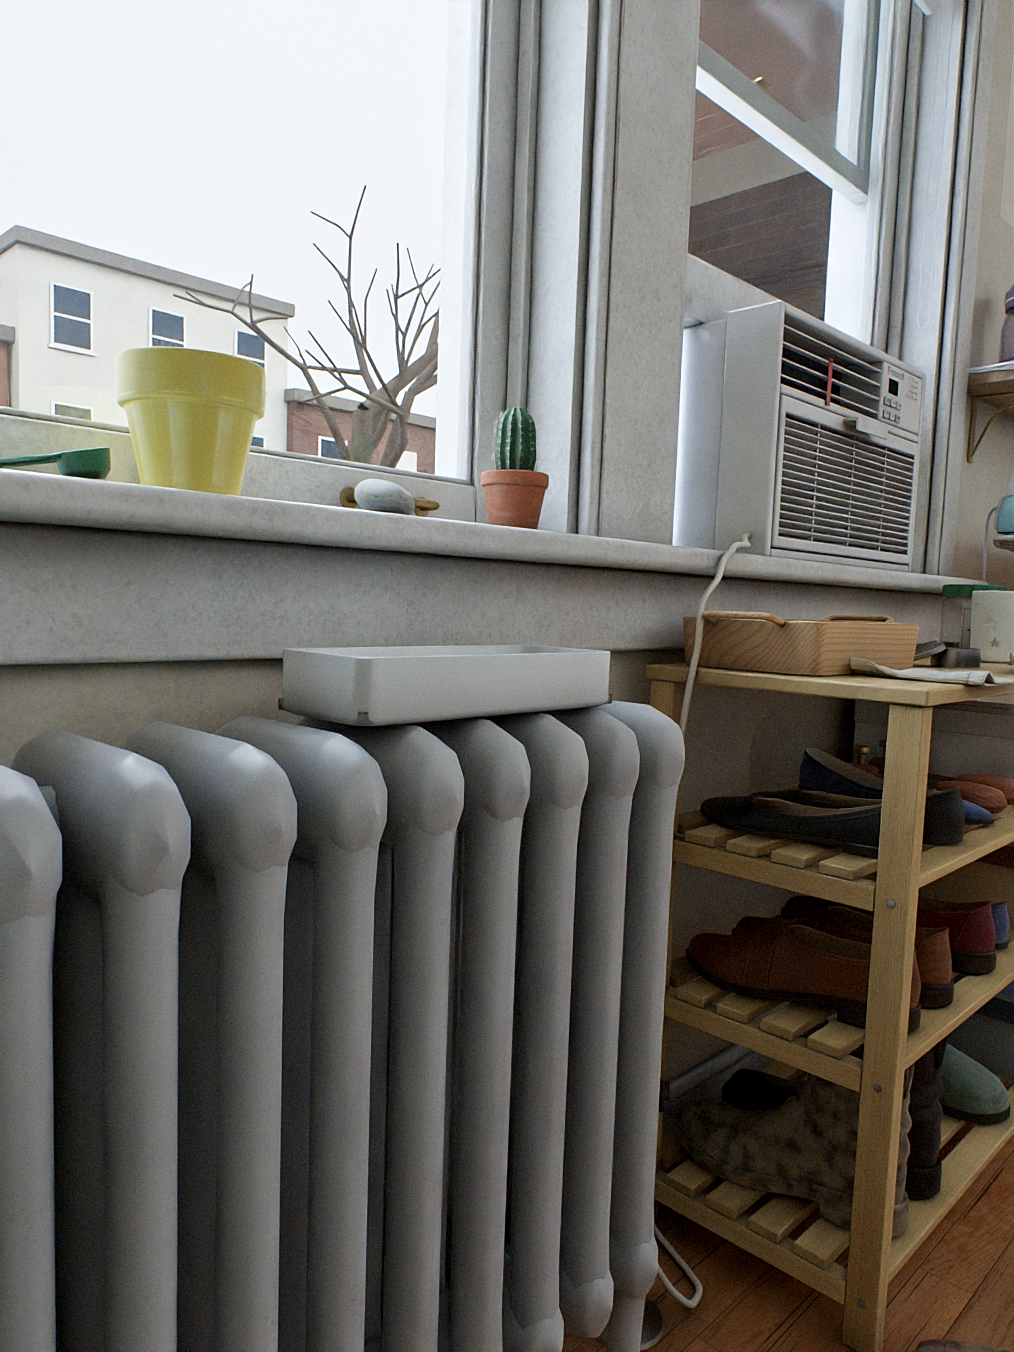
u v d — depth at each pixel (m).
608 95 0.946
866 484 1.385
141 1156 0.482
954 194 1.618
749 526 1.212
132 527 0.611
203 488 0.665
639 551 0.958
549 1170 0.723
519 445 0.881
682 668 1.034
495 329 1.008
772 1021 0.987
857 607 1.462
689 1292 1.003
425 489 0.959
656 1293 1.000
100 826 0.467
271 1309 0.547
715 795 1.248
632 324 0.998
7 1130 0.433
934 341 1.639
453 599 0.860
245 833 0.505
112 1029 0.478
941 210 1.622
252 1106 0.527
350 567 0.775
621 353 0.990
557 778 0.687
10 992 0.428
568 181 0.968
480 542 0.799
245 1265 0.535
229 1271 0.537
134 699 0.674
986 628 1.380
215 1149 0.582
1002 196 1.791
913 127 1.637
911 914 0.884
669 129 1.013
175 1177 0.499
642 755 0.785
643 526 1.044
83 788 0.485
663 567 0.997
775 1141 1.048
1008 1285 1.030
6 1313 0.440
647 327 1.017
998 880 1.330
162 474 0.659
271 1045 0.529
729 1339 0.941
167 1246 0.496
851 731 1.529
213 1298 0.590
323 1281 0.586
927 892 1.401
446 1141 0.729
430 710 0.634
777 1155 1.046
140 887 0.465
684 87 1.025
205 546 0.683
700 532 1.269
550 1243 0.730
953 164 1.616
